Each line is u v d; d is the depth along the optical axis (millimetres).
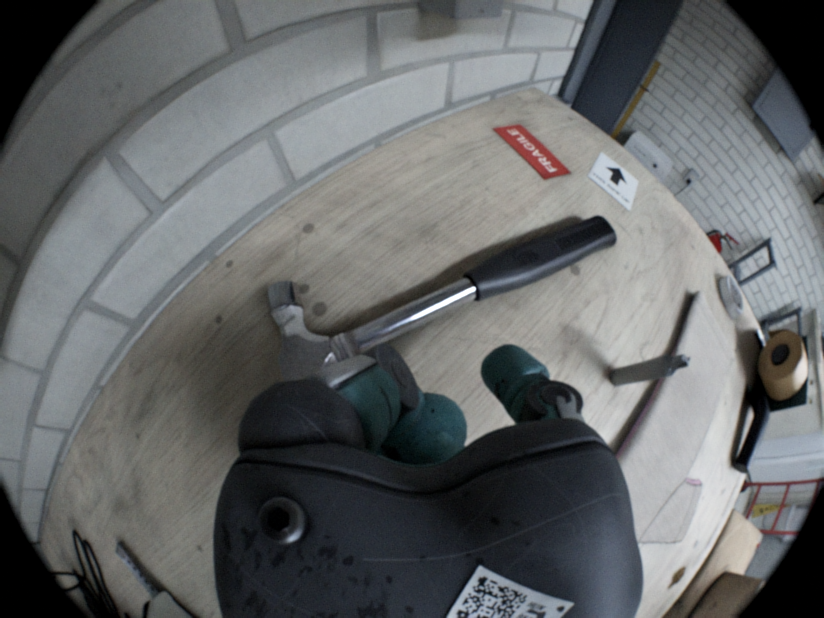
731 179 706
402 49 184
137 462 151
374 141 274
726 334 210
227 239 231
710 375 180
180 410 174
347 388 54
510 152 273
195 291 208
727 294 215
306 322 202
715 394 173
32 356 75
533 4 184
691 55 424
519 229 236
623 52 649
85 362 144
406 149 267
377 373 69
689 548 123
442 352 198
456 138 276
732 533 117
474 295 195
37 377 84
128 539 116
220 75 109
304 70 150
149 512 136
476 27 196
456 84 266
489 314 208
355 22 135
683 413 168
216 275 214
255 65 121
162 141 113
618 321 210
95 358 156
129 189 114
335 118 212
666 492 145
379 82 208
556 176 263
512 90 345
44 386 95
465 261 223
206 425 172
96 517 112
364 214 235
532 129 294
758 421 139
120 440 155
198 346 192
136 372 180
